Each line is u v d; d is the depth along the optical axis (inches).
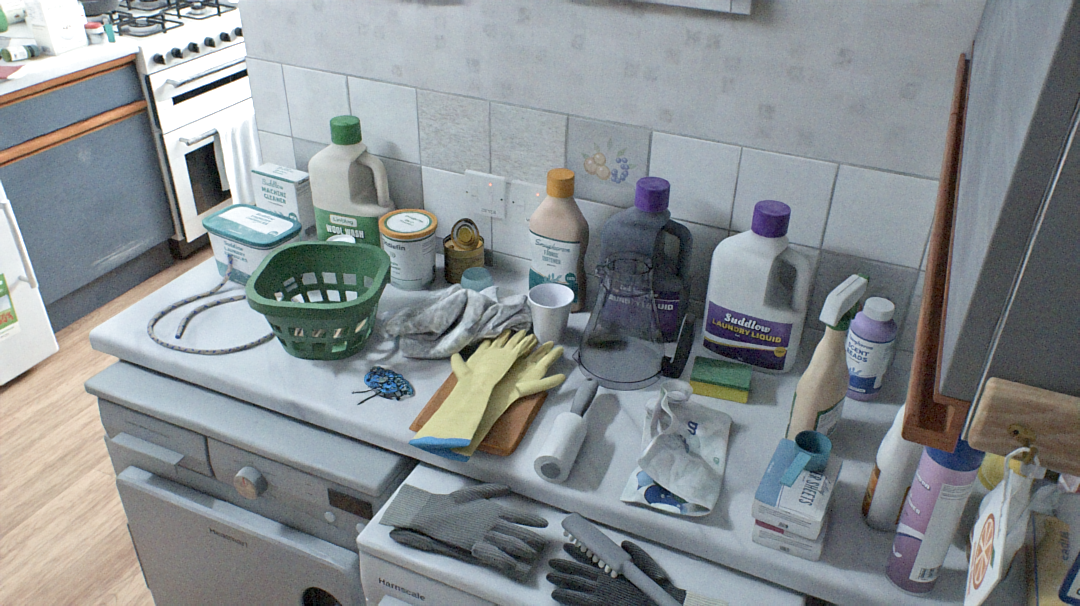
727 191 57.56
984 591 19.33
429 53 62.14
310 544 55.45
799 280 54.68
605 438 51.84
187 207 132.37
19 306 107.65
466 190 65.72
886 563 43.72
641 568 45.26
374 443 52.85
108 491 95.49
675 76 55.50
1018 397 18.90
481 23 59.32
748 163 56.02
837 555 44.66
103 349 60.03
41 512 92.71
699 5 51.78
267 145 72.53
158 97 122.56
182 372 57.52
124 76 118.43
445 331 59.55
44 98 108.51
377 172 65.60
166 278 133.87
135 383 58.33
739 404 54.94
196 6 133.16
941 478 38.82
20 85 104.26
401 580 47.38
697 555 46.18
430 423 50.64
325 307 53.99
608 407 54.33
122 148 120.84
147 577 65.64
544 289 60.35
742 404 54.95
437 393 54.15
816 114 53.03
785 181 55.59
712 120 55.90
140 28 123.36
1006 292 18.59
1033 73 18.23
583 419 53.28
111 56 114.72
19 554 87.91
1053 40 16.55
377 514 48.87
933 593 42.81
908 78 49.94
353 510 52.26
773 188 56.15
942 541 40.64
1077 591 19.62
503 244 67.36
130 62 119.22
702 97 55.44
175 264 137.56
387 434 52.02
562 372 57.31
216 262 65.94
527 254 66.88
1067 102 16.42
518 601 44.13
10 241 104.52
